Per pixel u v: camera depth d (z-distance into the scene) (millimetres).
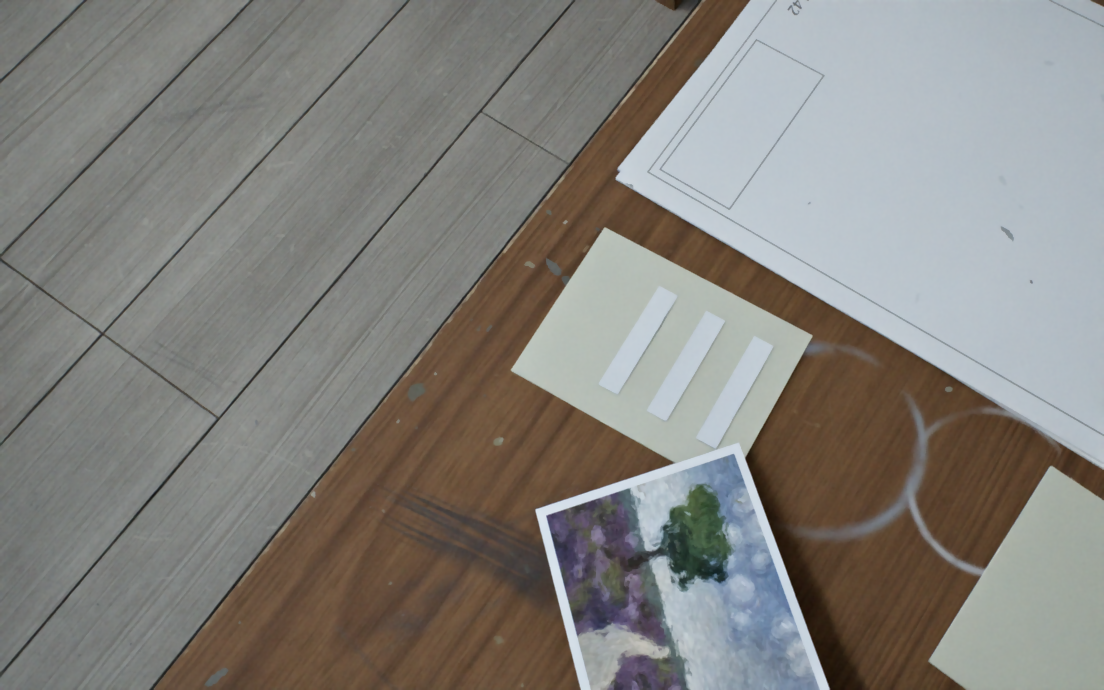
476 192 1391
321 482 437
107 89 1460
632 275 467
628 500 425
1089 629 408
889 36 509
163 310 1335
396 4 1506
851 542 424
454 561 423
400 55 1473
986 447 437
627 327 457
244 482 1251
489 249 1360
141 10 1509
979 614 410
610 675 395
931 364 451
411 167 1407
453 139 1422
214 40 1488
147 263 1360
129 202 1394
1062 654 404
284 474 1254
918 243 468
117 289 1347
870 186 479
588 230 477
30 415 1286
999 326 453
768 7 517
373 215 1381
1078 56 503
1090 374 444
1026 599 412
